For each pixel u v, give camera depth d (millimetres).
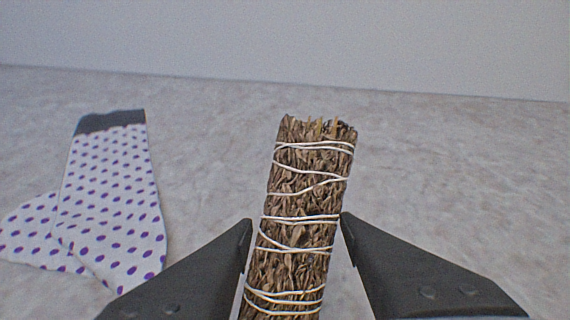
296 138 140
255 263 137
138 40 502
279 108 434
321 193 135
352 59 455
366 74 465
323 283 138
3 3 507
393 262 98
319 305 138
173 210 285
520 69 421
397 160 338
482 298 78
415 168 327
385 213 278
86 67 553
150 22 479
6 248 251
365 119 408
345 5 414
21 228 267
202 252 117
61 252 247
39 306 215
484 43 410
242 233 136
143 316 81
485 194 295
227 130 391
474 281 85
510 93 442
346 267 236
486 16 391
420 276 89
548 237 255
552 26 384
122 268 221
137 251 234
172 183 314
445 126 391
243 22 453
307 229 134
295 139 140
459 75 440
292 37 452
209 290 91
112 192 298
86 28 506
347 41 441
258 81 506
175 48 498
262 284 131
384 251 107
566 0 366
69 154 352
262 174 323
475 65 428
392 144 362
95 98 467
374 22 419
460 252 245
